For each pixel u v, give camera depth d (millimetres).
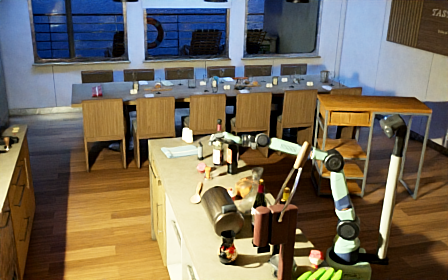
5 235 2906
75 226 4328
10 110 7326
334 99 4940
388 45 7196
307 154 1780
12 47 7025
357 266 2508
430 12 6244
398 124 2257
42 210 4590
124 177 5340
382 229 2494
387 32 7160
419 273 3781
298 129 6444
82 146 6205
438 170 5740
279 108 7038
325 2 8083
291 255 1923
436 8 6132
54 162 5691
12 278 3143
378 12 7377
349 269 2496
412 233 4353
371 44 7621
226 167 3372
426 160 6033
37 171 5436
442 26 6054
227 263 2272
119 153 6008
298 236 2531
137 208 4673
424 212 4736
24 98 7321
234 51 7978
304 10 10050
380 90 7480
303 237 2523
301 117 5945
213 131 5692
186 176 3212
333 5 8176
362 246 4129
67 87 7440
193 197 2905
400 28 6859
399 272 3788
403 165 5379
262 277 2190
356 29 8007
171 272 3491
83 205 4704
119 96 5733
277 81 6681
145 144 6328
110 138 5384
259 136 2373
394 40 7002
